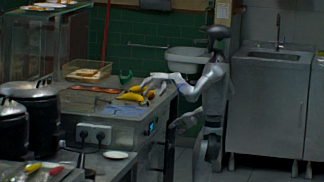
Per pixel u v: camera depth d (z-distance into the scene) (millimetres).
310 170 7107
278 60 6957
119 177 4307
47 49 7407
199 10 7624
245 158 7617
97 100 4924
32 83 4496
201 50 7541
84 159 4066
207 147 5087
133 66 7820
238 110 7094
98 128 4631
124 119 4641
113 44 7823
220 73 4993
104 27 7811
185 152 7691
